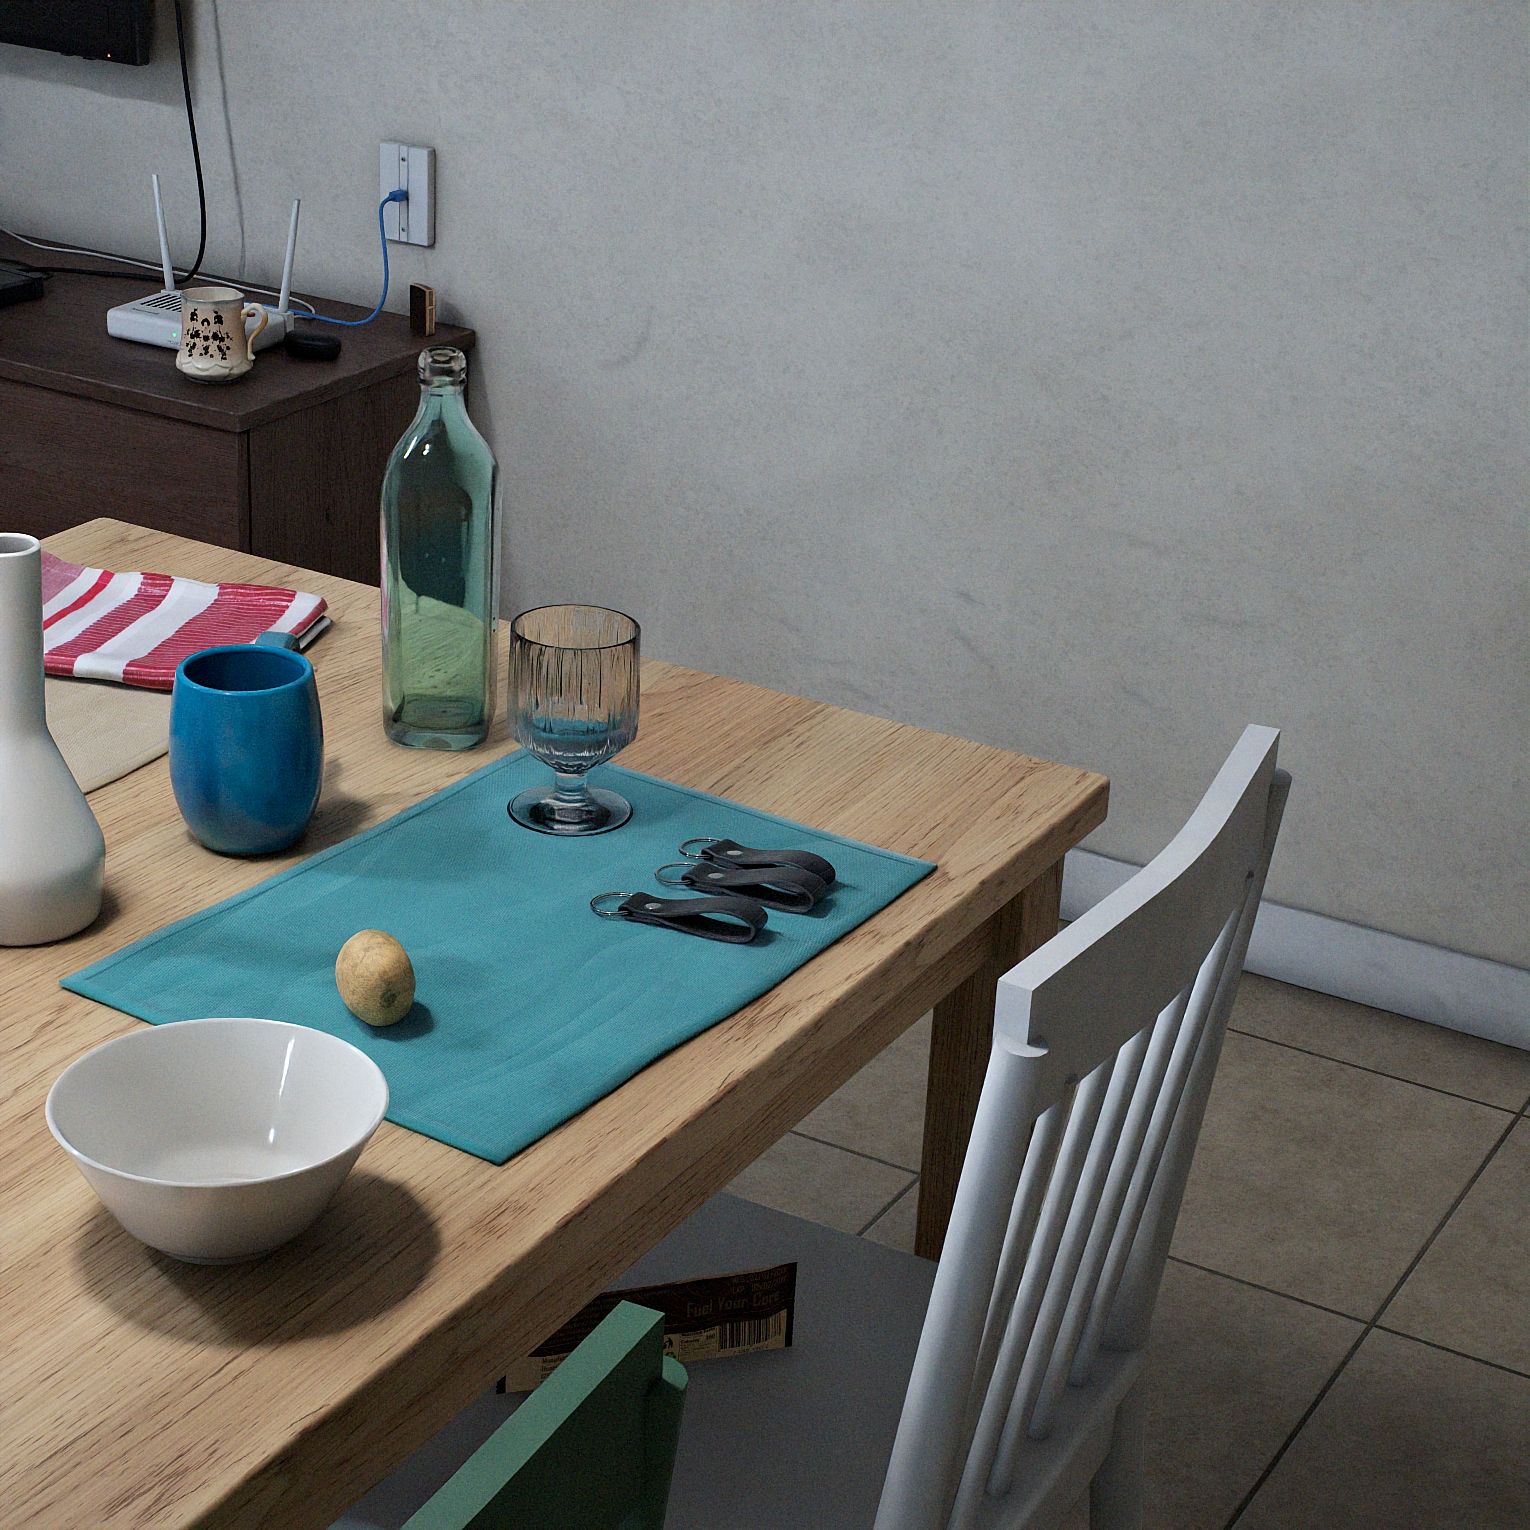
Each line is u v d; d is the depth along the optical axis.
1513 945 3.195
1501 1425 2.590
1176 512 3.227
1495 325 2.987
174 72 3.711
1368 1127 3.051
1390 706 3.176
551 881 1.756
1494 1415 2.603
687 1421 1.776
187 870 1.750
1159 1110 1.741
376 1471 1.403
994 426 3.302
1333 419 3.103
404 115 3.560
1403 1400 2.617
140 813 1.819
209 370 3.323
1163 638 3.284
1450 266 2.990
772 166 3.335
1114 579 3.290
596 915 1.718
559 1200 1.439
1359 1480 2.508
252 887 1.726
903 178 3.260
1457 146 2.948
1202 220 3.104
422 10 3.499
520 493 3.657
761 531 3.500
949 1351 1.460
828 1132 2.989
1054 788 1.922
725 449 3.488
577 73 3.422
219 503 3.317
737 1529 1.685
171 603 2.109
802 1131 2.988
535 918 1.711
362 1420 1.302
